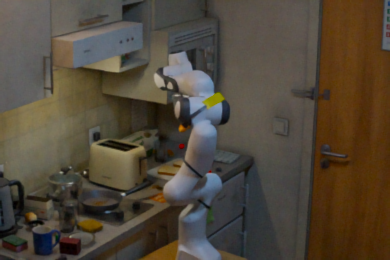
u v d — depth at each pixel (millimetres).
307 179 4464
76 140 4259
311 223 4529
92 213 3800
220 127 4672
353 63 4202
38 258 3354
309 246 4567
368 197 4327
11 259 3342
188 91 3527
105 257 3593
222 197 4374
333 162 4382
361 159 4299
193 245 3571
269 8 4360
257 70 4479
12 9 3254
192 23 4356
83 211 3819
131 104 4629
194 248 3569
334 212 4445
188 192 3483
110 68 3998
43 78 3487
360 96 4224
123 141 4190
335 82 4275
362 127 4257
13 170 3879
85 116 4293
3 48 3248
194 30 4320
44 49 3462
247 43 4471
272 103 4480
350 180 4357
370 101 4203
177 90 3622
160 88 3799
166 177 4248
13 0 3250
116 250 3659
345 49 4206
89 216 3766
